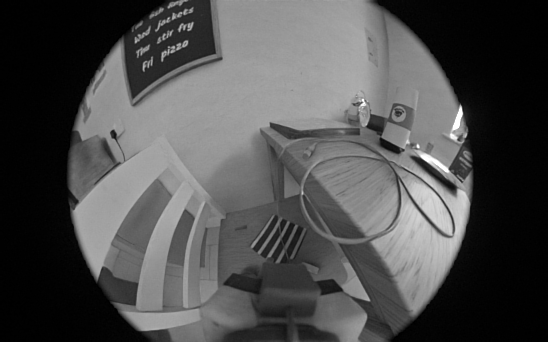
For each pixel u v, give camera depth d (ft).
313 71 0.934
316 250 0.794
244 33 0.434
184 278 0.322
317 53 0.723
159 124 0.789
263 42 0.574
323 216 0.507
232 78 0.834
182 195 0.665
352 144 0.543
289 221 1.132
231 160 1.554
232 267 0.727
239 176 1.790
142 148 0.806
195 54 0.433
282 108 1.259
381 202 0.180
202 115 1.005
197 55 0.453
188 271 0.376
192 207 1.914
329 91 1.176
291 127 0.675
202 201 0.952
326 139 0.605
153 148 0.418
